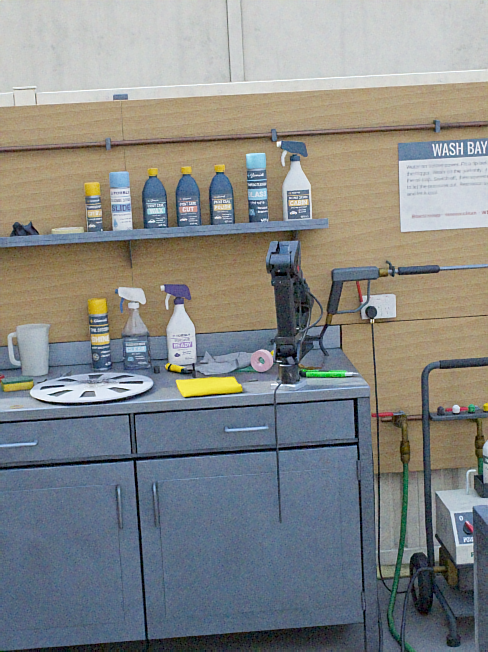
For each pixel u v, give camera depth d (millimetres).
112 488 4009
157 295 4519
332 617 4138
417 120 4483
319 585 4113
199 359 4528
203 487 4030
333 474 4054
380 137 4484
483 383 4661
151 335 4541
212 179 4373
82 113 4395
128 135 4419
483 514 3224
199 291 4528
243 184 4476
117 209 4338
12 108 4375
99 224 4359
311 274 4547
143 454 4024
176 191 4358
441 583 4472
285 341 4010
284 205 4396
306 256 4535
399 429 4667
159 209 4363
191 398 3976
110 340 4536
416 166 4506
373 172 4502
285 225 4334
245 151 4457
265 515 4061
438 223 4546
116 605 4074
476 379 4657
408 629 4385
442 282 4587
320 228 4346
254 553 4079
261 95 4429
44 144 4403
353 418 4034
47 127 4394
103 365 4432
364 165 4496
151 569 4066
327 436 4037
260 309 4555
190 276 4516
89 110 4395
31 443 3931
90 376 4274
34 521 4008
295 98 4439
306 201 4392
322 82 4531
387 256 4556
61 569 4041
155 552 4057
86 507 4013
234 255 4515
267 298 4550
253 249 4517
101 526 4027
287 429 4024
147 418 3985
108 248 4479
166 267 4505
